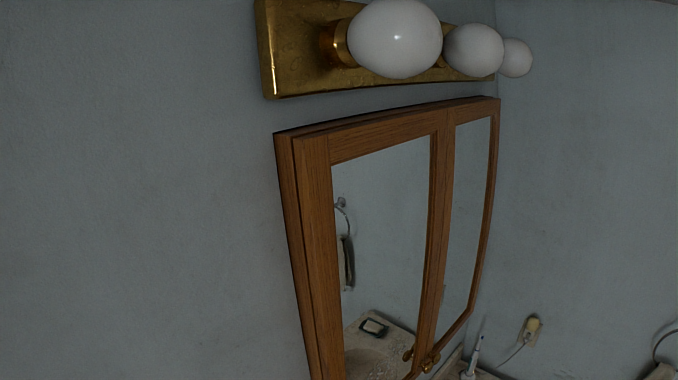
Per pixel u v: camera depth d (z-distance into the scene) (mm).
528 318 875
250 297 363
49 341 206
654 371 484
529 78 682
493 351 1015
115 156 230
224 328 346
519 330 911
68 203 208
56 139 191
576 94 599
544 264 796
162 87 243
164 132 255
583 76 569
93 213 226
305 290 393
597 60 526
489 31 363
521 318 896
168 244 281
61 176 200
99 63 200
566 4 528
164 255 280
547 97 662
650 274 533
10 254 176
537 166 743
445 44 412
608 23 467
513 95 733
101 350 246
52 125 186
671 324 480
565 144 663
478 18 610
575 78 587
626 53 461
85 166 213
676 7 306
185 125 267
